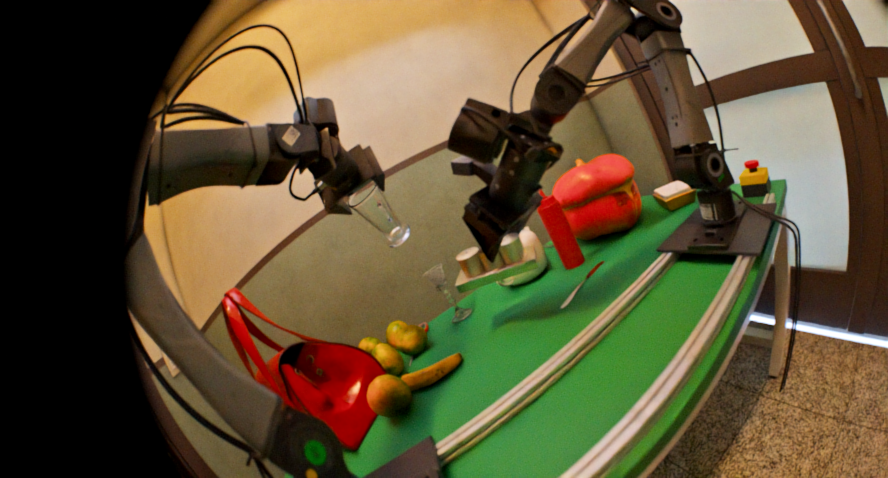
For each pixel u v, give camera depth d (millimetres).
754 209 346
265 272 562
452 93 855
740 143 751
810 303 733
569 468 188
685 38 651
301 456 95
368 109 707
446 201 898
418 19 715
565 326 410
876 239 374
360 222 752
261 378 270
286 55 442
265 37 321
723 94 678
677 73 294
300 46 468
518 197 344
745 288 277
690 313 298
